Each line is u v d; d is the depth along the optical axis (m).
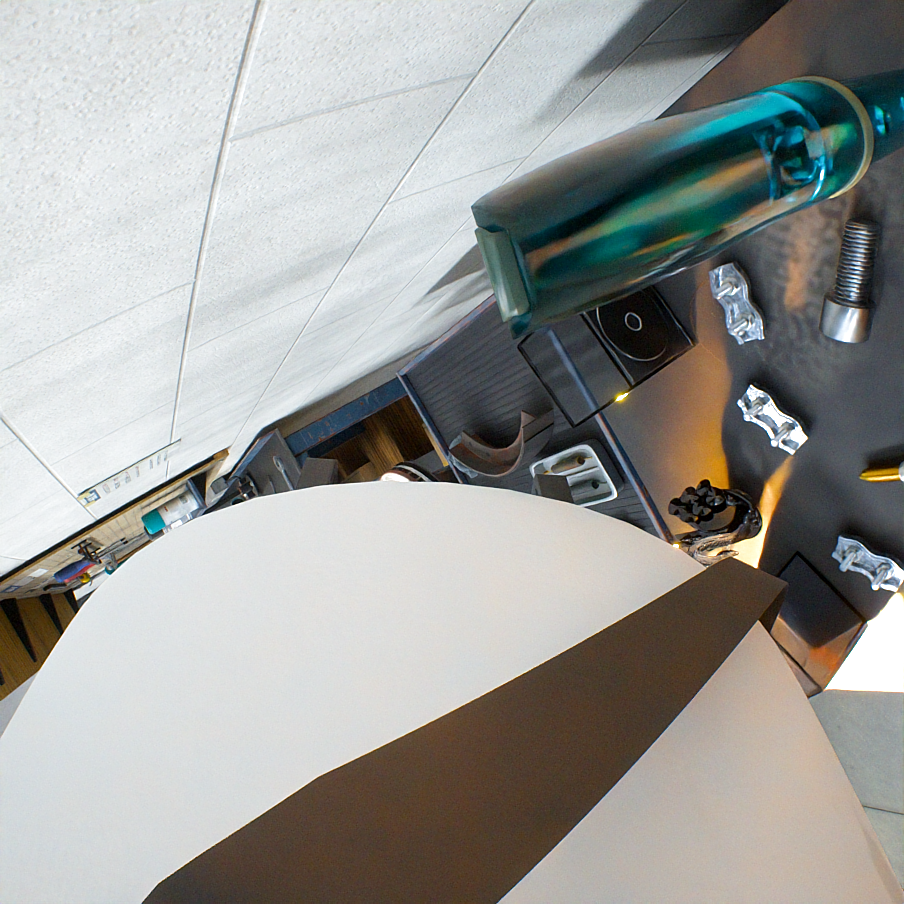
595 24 0.462
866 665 0.466
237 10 0.258
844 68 0.287
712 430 0.490
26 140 0.254
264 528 0.050
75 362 0.546
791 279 0.378
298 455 1.846
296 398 1.616
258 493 2.335
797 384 0.411
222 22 0.261
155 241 0.432
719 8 0.537
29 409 0.577
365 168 0.522
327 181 0.506
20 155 0.261
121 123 0.288
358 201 0.587
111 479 1.140
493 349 0.995
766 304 0.401
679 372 0.488
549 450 1.011
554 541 0.050
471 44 0.405
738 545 0.524
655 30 0.528
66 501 1.102
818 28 0.285
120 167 0.323
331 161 0.474
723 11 0.549
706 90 0.356
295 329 0.930
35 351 0.471
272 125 0.376
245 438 1.783
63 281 0.400
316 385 1.599
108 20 0.218
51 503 1.037
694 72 0.710
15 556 1.301
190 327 0.653
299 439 1.844
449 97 0.472
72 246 0.367
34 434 0.654
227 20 0.261
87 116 0.267
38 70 0.219
